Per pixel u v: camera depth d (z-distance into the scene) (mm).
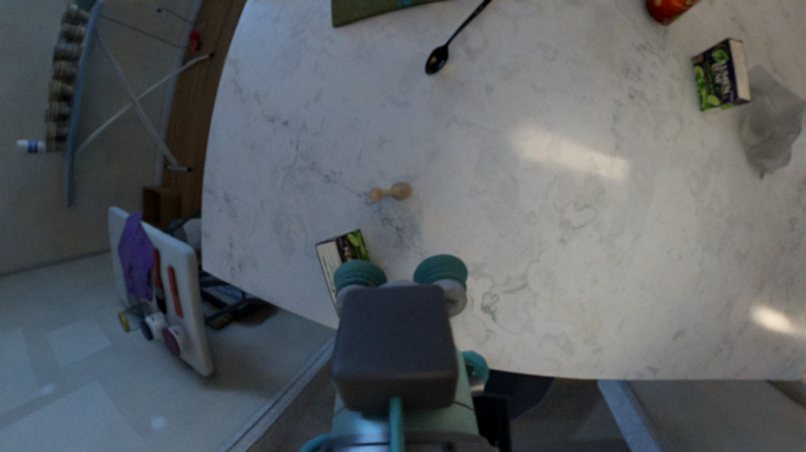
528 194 295
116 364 504
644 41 215
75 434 243
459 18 281
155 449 337
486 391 922
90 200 997
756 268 193
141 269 613
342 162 343
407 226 334
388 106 320
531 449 1172
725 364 218
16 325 354
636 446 542
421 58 302
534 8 253
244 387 694
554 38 255
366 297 83
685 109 213
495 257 314
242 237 402
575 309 295
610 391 881
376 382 58
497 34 274
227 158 392
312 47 333
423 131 315
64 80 575
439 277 146
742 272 204
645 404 669
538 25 257
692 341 241
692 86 202
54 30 494
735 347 211
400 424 53
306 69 339
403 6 287
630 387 784
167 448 358
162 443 363
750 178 186
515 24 265
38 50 462
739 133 184
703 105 195
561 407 1101
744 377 202
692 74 198
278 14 339
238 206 397
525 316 313
